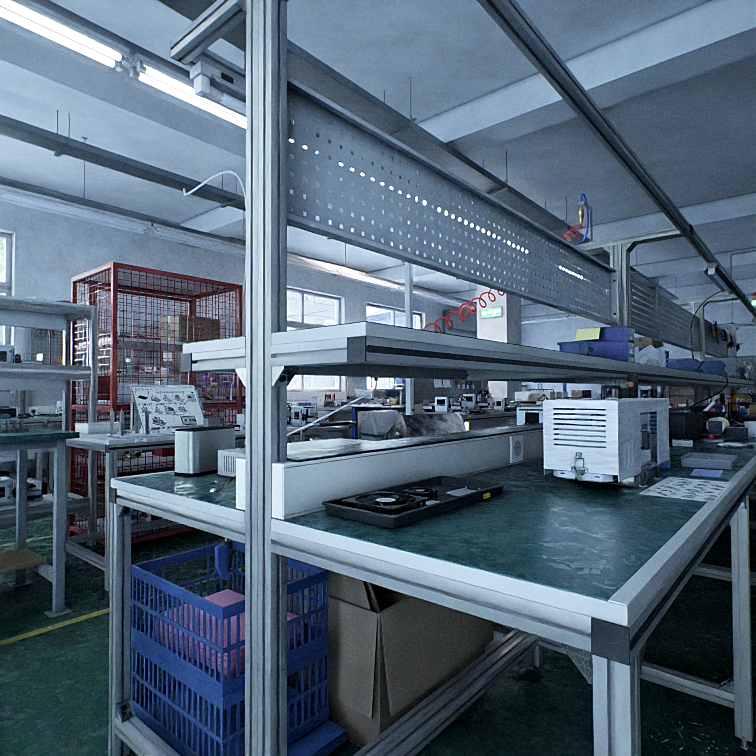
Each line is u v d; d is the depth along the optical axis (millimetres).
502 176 5444
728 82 3803
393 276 9322
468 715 1652
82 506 3277
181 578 2885
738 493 1307
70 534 3734
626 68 3300
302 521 929
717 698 1494
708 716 1642
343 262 9008
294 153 1123
